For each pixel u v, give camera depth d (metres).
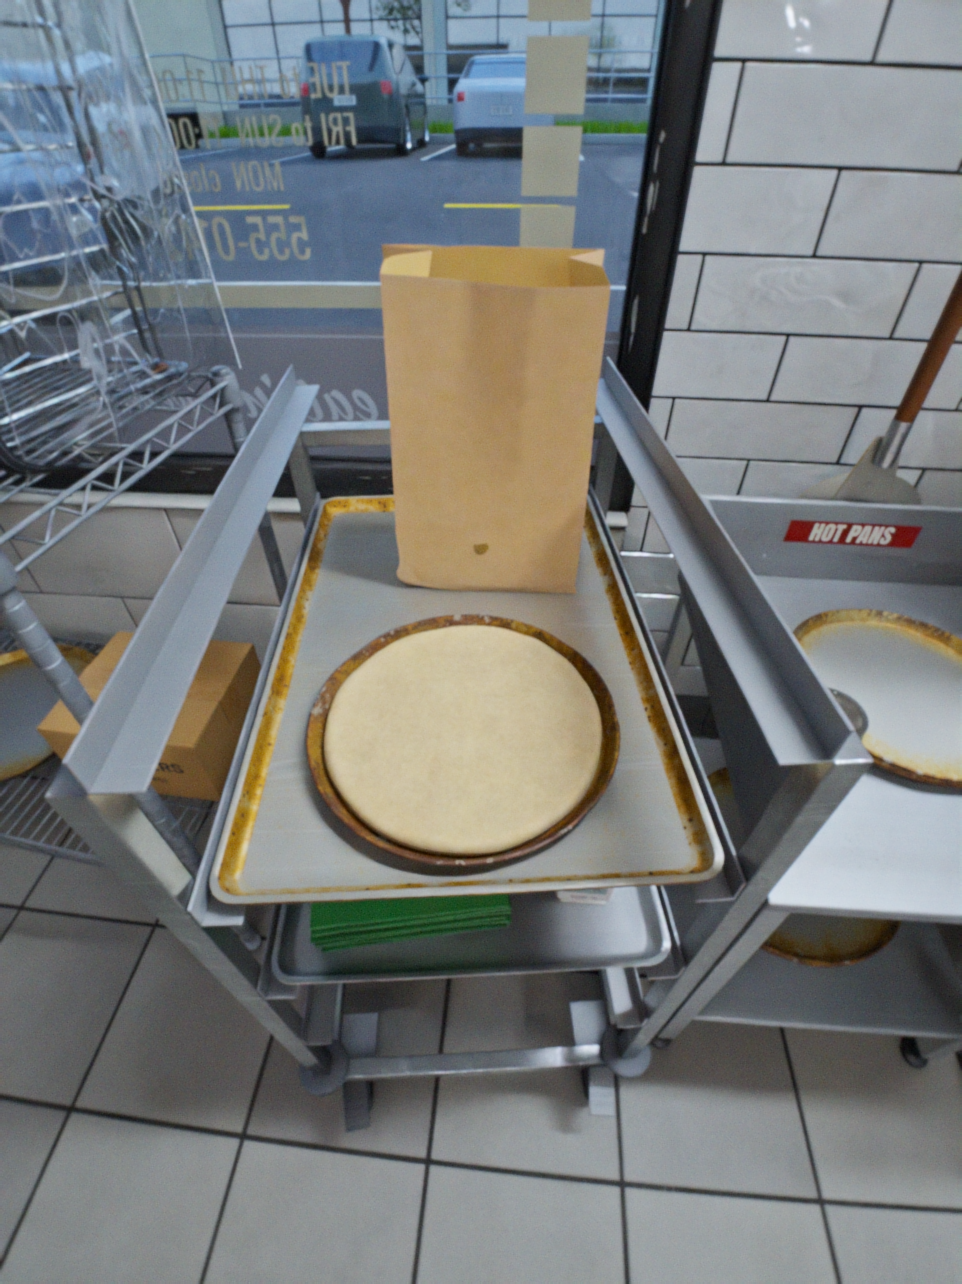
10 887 1.193
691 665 1.350
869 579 0.941
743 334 0.872
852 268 0.798
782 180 0.740
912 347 0.857
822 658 0.795
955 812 0.633
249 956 0.537
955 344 0.849
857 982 0.895
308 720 0.556
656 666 0.614
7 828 1.293
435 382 0.582
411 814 0.489
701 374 0.915
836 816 0.633
